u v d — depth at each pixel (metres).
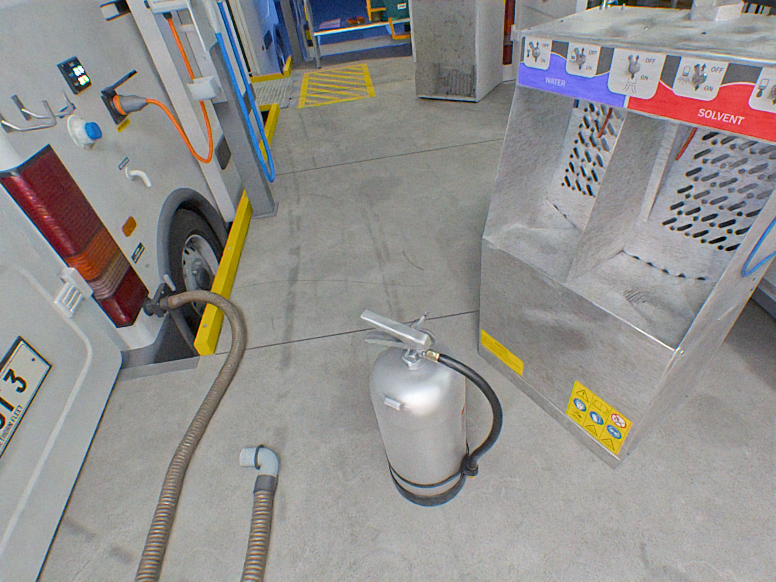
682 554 0.819
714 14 0.630
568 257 0.906
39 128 1.036
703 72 0.537
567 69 0.692
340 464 1.043
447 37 2.669
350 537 0.915
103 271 1.287
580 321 0.825
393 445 0.799
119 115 1.493
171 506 0.981
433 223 1.805
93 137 1.291
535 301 0.914
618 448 0.903
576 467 0.969
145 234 1.567
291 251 1.772
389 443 0.809
